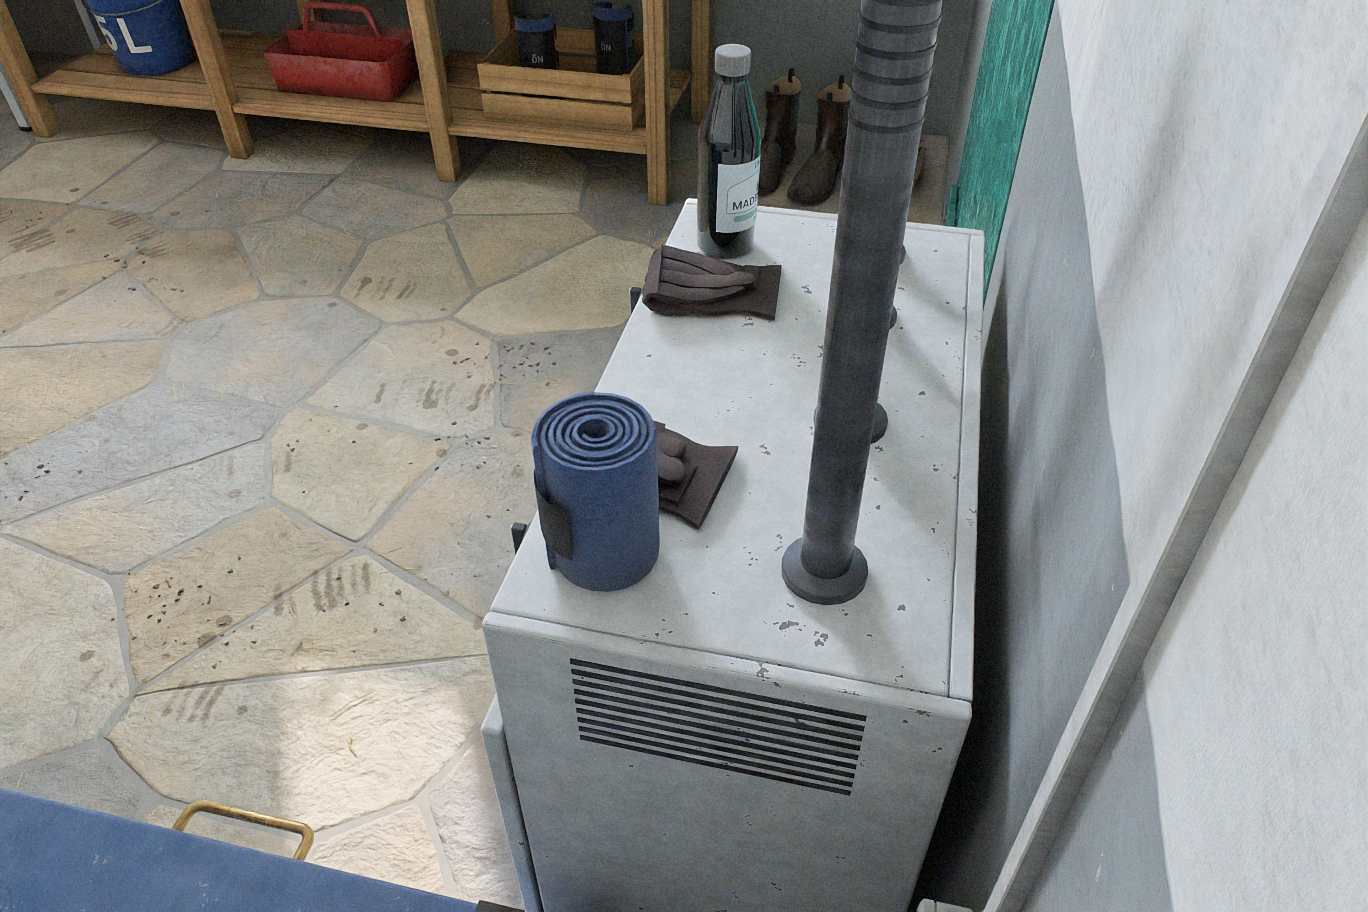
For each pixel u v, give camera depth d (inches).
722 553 27.25
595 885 34.05
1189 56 16.90
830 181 102.55
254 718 57.42
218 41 102.69
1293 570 9.99
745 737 25.99
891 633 25.21
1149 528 15.06
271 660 60.43
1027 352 30.32
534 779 30.15
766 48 111.98
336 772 54.88
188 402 78.73
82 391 79.87
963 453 30.19
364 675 59.59
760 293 35.99
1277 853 9.43
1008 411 32.53
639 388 32.61
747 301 35.71
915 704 23.68
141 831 34.59
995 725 25.81
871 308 20.38
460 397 79.05
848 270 19.96
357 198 103.33
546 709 27.40
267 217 100.60
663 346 34.32
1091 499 19.09
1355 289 9.58
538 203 102.36
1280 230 11.68
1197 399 13.74
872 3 16.70
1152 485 15.25
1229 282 13.17
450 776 54.67
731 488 29.12
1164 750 12.94
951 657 24.70
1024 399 29.49
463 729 56.85
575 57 109.13
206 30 100.76
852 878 29.62
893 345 34.29
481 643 61.31
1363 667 8.41
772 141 104.68
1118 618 14.59
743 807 28.39
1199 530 12.60
